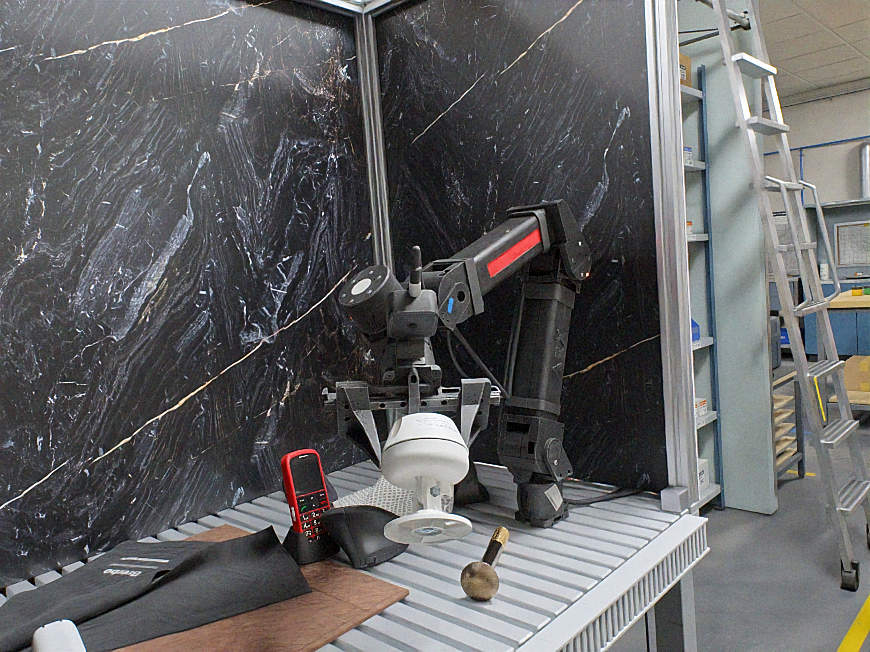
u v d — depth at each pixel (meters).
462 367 1.216
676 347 0.915
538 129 1.058
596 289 1.019
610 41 0.963
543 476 0.891
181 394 1.012
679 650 0.937
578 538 0.849
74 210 0.903
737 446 3.207
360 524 0.827
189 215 1.023
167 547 0.910
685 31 3.070
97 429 0.923
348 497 1.029
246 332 1.094
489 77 1.110
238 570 0.818
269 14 1.132
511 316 1.131
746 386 3.149
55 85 0.888
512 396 0.900
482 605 0.699
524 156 1.080
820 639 2.142
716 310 3.206
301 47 1.180
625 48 0.950
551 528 0.896
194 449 1.026
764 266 3.094
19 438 0.854
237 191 1.084
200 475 1.033
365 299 0.664
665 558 0.794
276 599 0.735
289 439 1.155
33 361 0.866
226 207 1.069
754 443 3.152
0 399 0.839
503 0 1.076
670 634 0.943
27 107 0.864
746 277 3.097
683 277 0.918
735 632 2.211
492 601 0.706
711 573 2.621
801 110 7.458
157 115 0.988
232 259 1.076
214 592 0.764
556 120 1.035
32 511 0.865
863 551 2.720
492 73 1.105
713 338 3.174
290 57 1.163
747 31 2.987
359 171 1.277
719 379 3.231
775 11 4.808
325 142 1.217
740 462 3.206
